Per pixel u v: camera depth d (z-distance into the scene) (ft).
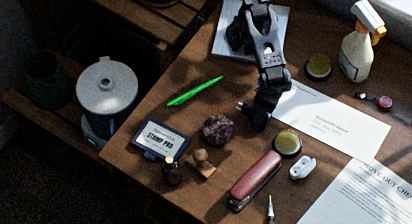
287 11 5.977
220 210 5.287
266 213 5.267
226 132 5.424
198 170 5.373
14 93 7.591
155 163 5.467
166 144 5.473
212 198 5.330
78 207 7.978
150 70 8.714
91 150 7.277
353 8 5.236
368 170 5.389
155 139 5.494
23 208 7.995
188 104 5.681
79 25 8.008
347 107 5.620
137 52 8.403
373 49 5.852
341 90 5.696
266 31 5.829
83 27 8.036
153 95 5.726
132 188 5.838
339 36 5.916
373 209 5.255
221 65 5.829
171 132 5.516
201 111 5.650
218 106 5.666
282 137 5.444
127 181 5.829
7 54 7.579
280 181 5.374
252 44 5.030
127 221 7.885
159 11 6.357
